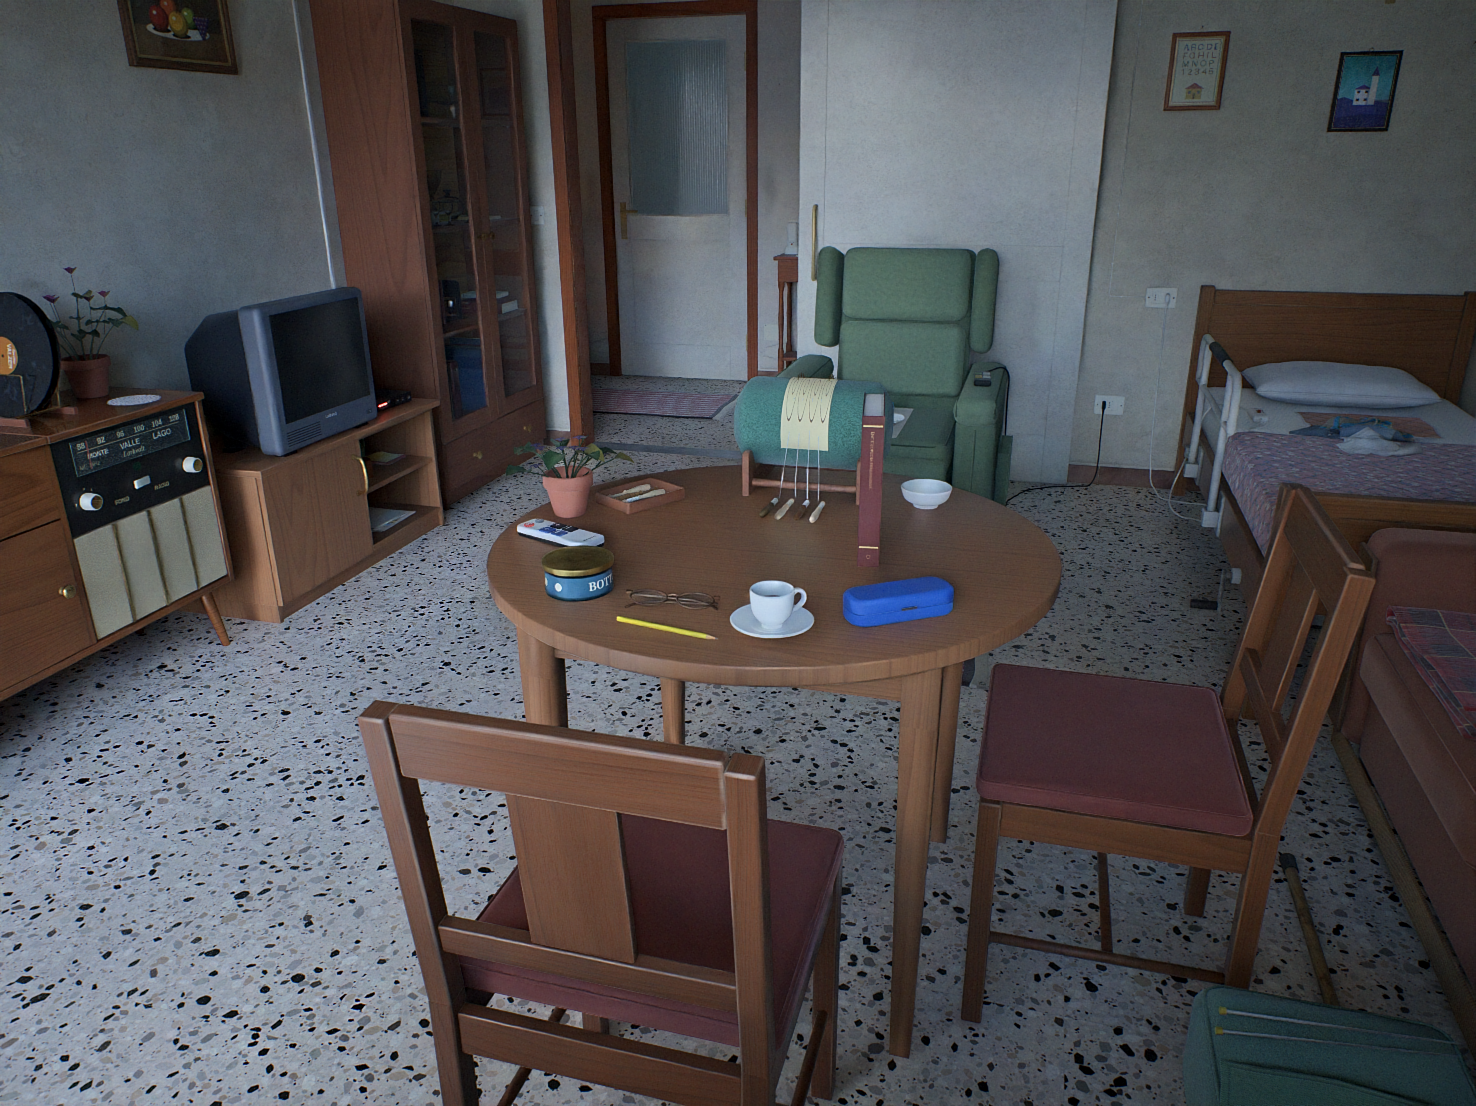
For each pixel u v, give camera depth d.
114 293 3.131
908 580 1.529
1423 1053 1.316
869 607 1.461
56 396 2.904
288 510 3.279
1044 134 4.159
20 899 2.099
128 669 3.036
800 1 5.879
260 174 3.658
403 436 4.094
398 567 3.766
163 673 3.011
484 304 4.457
